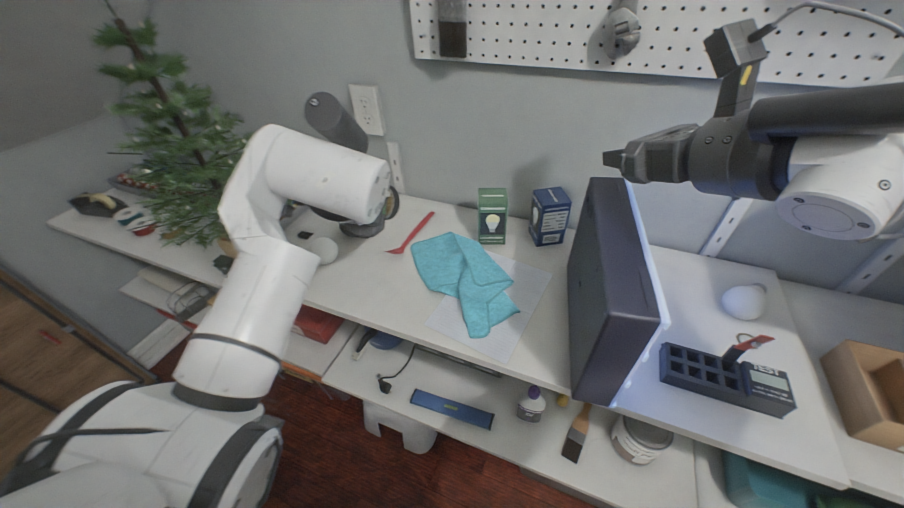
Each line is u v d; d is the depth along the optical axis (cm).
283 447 129.0
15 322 111.1
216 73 95.6
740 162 33.0
